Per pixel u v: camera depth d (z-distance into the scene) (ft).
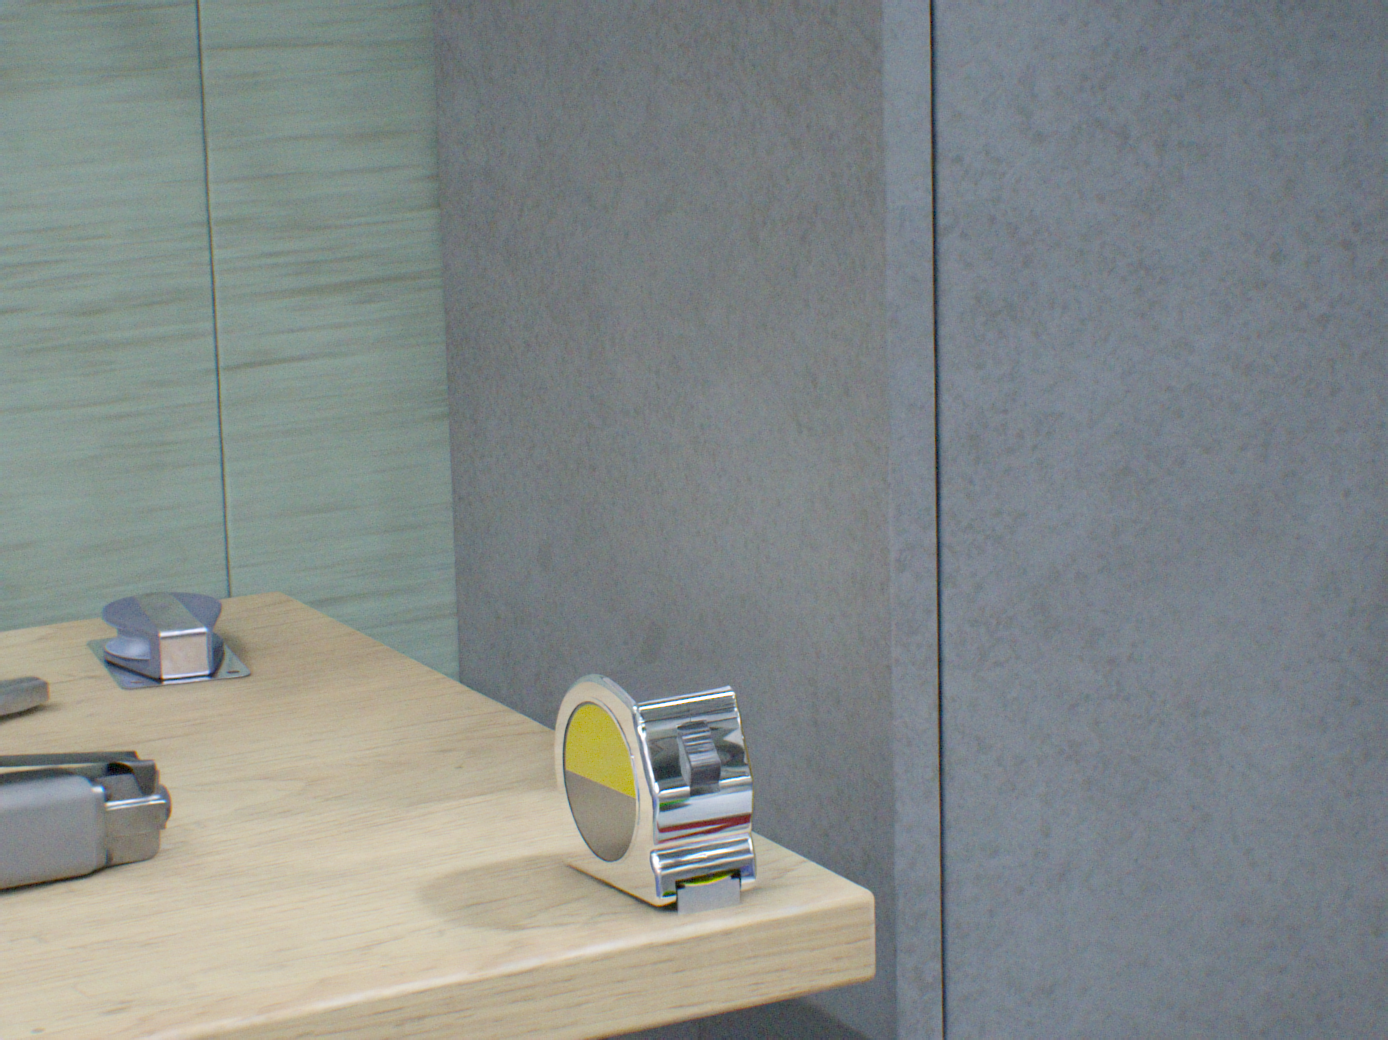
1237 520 5.814
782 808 5.917
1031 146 5.515
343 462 6.807
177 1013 4.652
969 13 5.425
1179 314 5.692
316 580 6.825
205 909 5.031
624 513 6.256
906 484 5.522
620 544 6.283
